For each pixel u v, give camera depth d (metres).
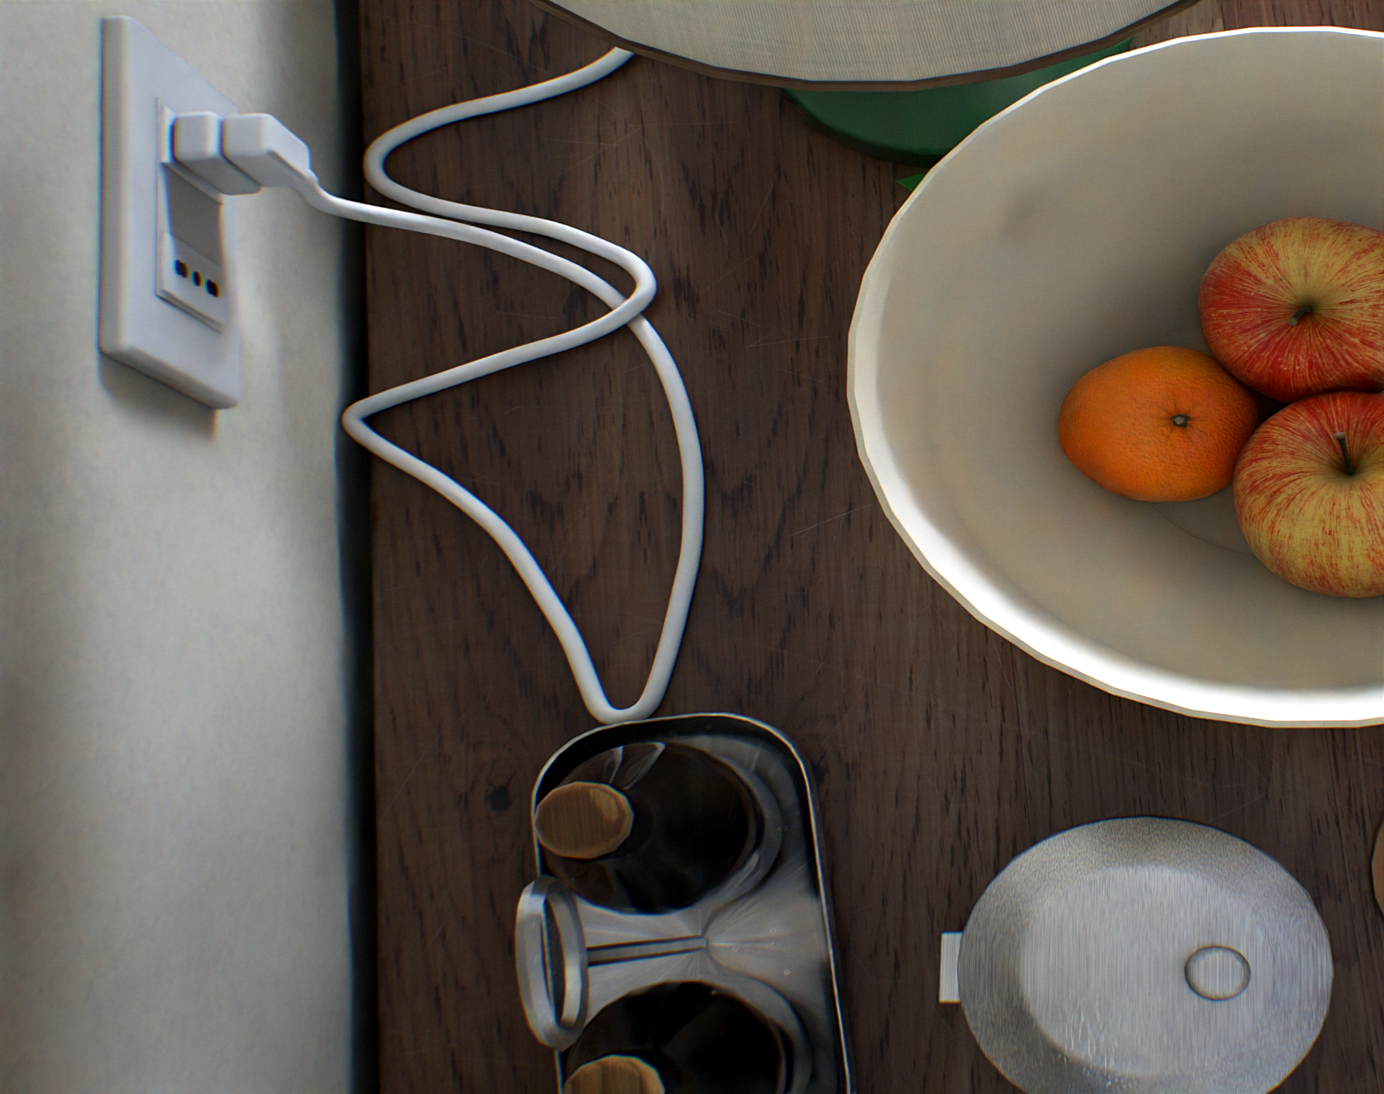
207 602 0.679
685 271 0.827
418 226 0.771
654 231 0.832
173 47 0.704
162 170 0.660
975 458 0.761
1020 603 0.712
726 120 0.845
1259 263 0.742
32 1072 0.545
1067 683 0.780
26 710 0.561
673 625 0.782
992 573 0.719
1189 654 0.736
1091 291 0.793
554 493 0.804
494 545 0.799
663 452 0.807
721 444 0.808
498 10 0.860
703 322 0.821
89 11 0.647
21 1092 0.539
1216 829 0.705
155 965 0.617
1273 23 0.852
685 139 0.843
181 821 0.643
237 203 0.718
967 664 0.783
